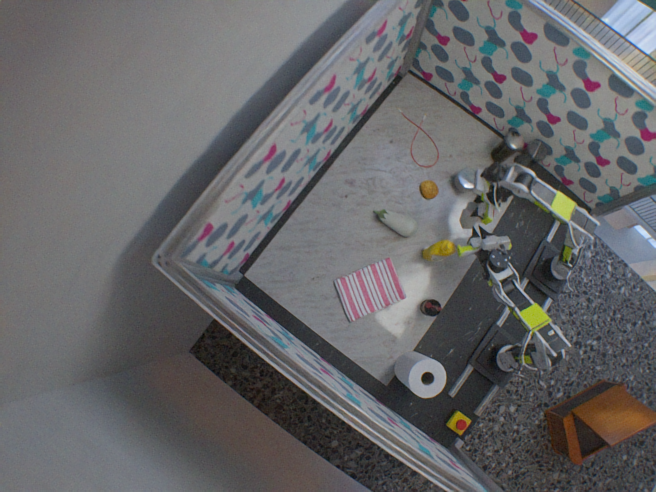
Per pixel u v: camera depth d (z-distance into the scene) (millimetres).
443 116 1562
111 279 873
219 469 1189
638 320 2068
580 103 1096
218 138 909
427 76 1570
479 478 1014
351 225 1483
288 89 1060
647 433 1928
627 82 867
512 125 1452
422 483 1939
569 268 1224
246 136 1035
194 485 1003
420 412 1350
